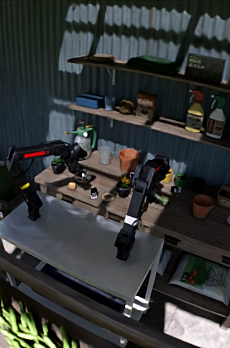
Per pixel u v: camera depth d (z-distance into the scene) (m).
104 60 1.664
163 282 1.979
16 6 1.944
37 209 1.497
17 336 0.379
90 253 1.369
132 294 1.183
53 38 1.943
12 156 1.279
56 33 1.924
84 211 1.623
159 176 1.483
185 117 1.791
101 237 1.462
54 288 0.488
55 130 2.379
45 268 1.859
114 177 1.950
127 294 1.183
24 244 1.389
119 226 1.535
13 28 2.072
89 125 2.069
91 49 1.858
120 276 1.263
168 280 1.994
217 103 1.637
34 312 0.444
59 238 1.440
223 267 2.006
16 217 1.549
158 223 1.592
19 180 1.362
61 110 2.241
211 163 1.842
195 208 1.609
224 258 1.477
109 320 0.447
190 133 1.635
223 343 1.718
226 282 1.880
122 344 1.466
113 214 1.750
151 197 1.738
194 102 1.698
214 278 1.906
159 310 1.958
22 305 0.417
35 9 1.892
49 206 1.643
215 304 1.816
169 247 2.266
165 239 1.606
